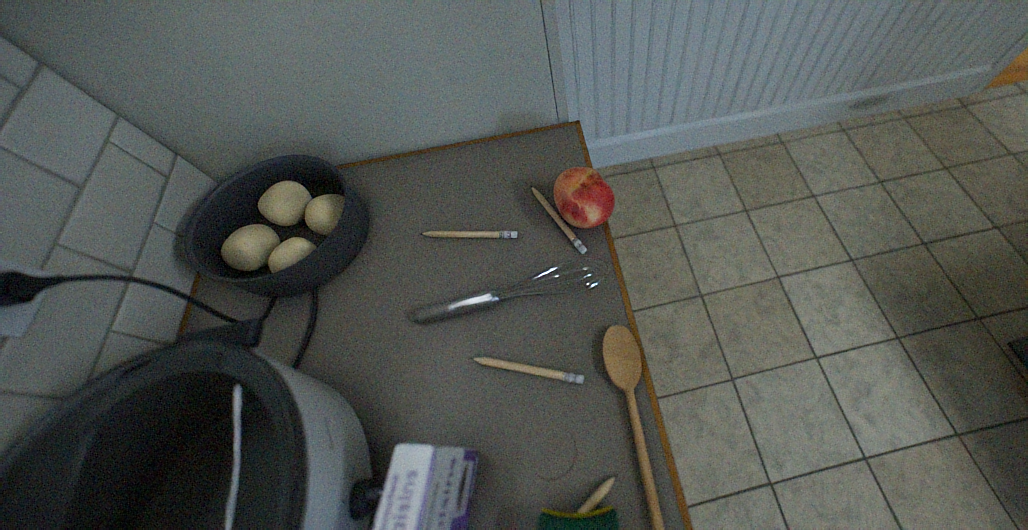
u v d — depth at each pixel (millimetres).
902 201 1728
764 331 1474
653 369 1419
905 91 1878
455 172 703
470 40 579
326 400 443
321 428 399
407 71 598
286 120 623
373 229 652
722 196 1762
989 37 1718
